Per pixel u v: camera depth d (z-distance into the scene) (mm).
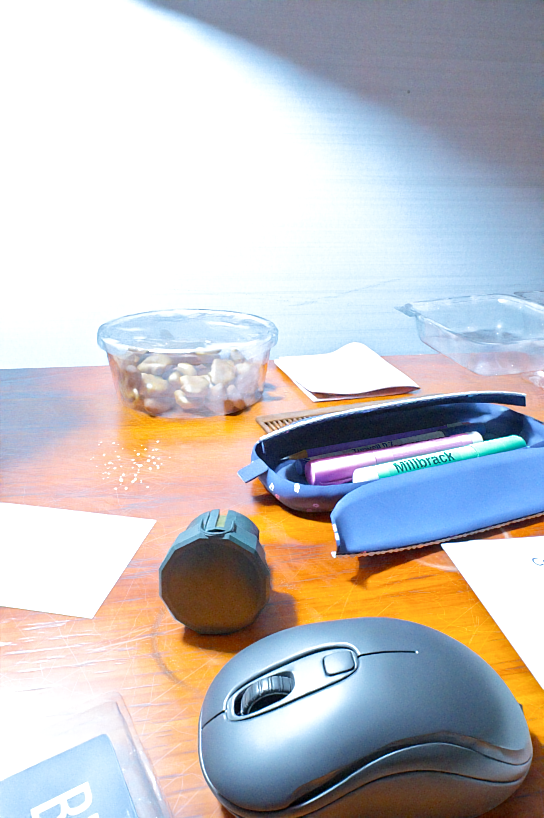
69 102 565
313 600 254
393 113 619
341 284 675
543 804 173
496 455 344
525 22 611
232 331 673
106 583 262
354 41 589
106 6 543
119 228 612
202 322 663
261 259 649
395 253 673
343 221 650
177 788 175
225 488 344
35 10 535
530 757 172
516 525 312
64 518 310
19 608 246
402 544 282
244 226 633
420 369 568
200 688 209
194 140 595
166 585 227
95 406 463
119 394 489
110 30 550
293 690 171
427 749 154
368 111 614
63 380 520
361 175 636
